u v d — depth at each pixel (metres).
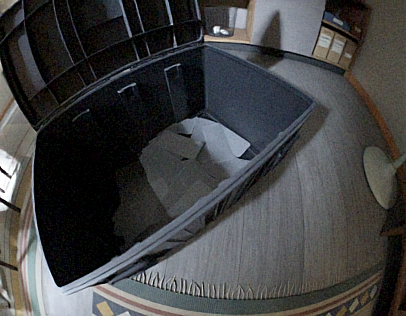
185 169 0.466
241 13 0.984
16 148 0.591
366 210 0.353
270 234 0.368
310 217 0.380
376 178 0.381
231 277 0.314
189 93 0.514
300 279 0.285
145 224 0.382
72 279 0.127
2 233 0.245
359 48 0.597
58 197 0.229
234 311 0.256
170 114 0.527
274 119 0.368
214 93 0.522
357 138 0.534
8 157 0.553
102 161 0.455
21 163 0.517
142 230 0.372
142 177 0.466
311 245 0.334
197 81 0.497
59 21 0.155
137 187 0.440
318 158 0.488
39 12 0.092
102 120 0.367
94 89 0.306
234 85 0.417
